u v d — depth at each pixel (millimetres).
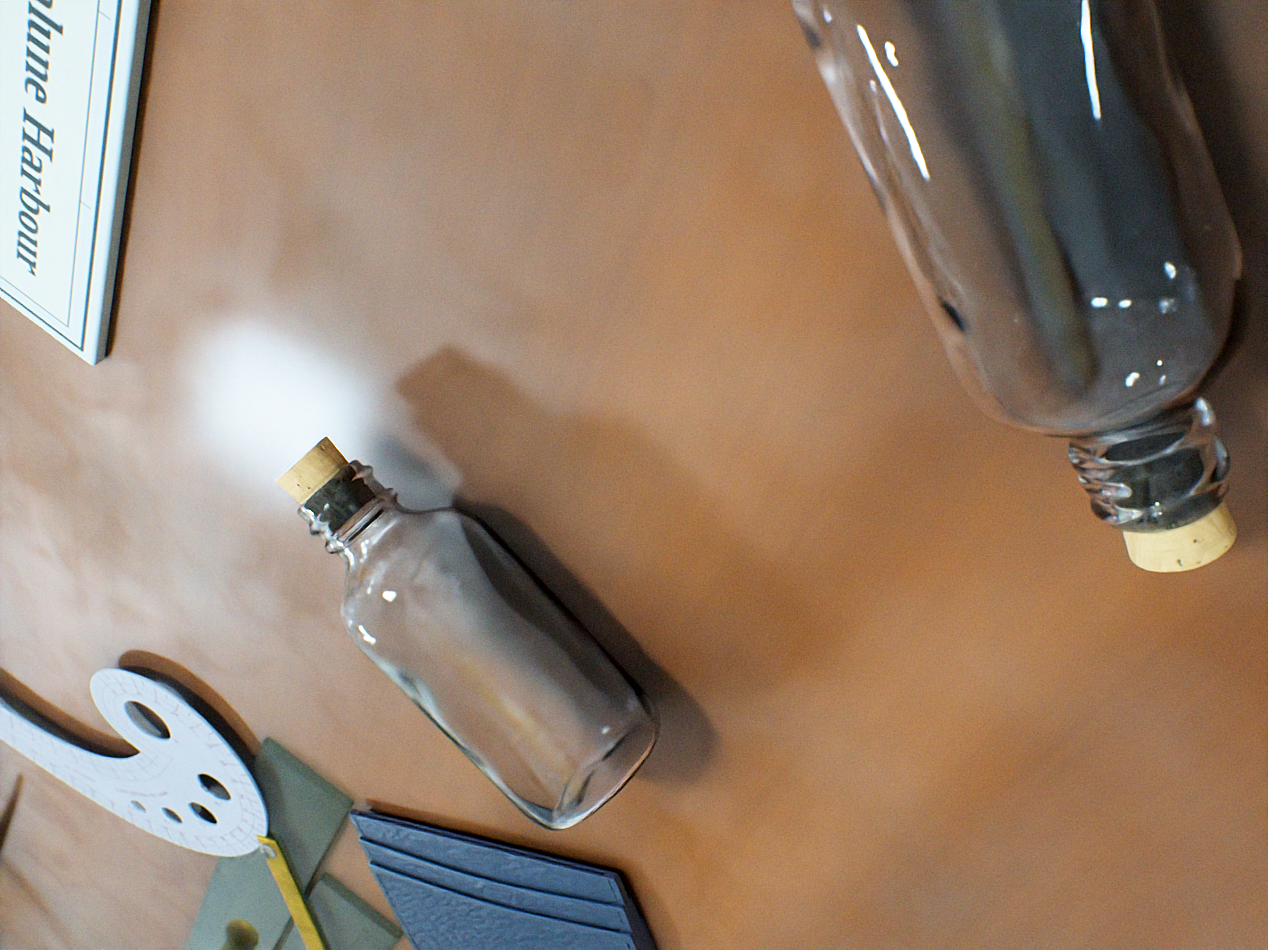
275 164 256
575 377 251
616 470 260
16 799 558
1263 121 166
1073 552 218
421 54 224
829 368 221
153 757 442
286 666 374
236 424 315
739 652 274
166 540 365
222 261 282
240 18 239
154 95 262
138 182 280
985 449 215
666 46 200
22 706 492
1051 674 236
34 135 281
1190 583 211
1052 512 216
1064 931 276
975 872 279
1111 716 235
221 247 279
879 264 204
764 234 211
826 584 251
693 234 218
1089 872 262
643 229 222
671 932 356
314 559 333
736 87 198
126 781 466
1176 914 257
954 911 290
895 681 257
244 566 352
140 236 291
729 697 285
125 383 328
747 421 236
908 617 245
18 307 323
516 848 371
